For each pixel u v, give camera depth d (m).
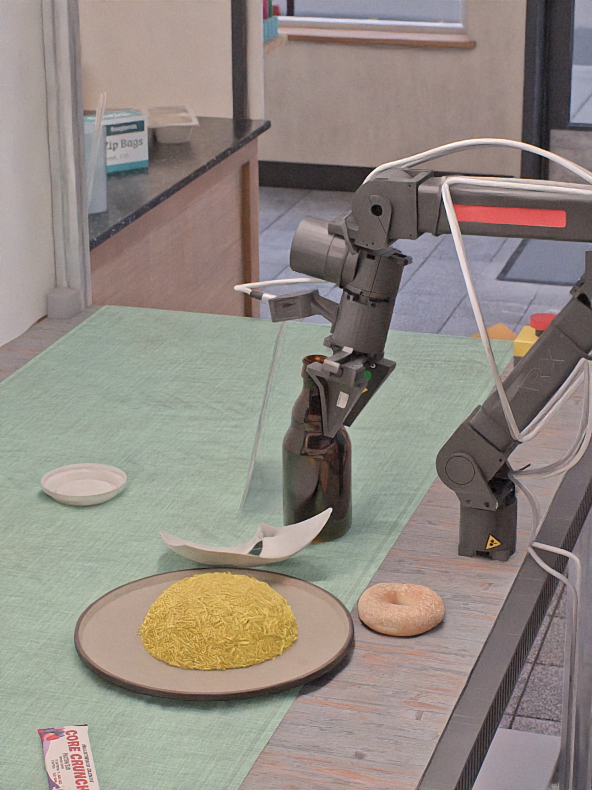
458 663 1.820
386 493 2.207
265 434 2.386
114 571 2.015
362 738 1.690
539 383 1.950
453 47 6.739
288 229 6.564
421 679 1.791
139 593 1.943
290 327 2.791
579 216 1.879
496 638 1.874
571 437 2.372
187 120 4.321
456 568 2.018
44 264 2.836
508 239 6.425
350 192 7.045
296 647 1.830
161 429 2.405
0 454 2.329
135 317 2.841
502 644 1.862
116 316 2.846
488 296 5.816
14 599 1.954
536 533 2.042
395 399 2.502
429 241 6.408
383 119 6.922
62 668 1.814
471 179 1.899
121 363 2.645
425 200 1.934
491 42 6.718
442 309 5.696
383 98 6.897
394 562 2.033
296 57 6.940
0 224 2.678
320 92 6.957
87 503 2.175
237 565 1.975
